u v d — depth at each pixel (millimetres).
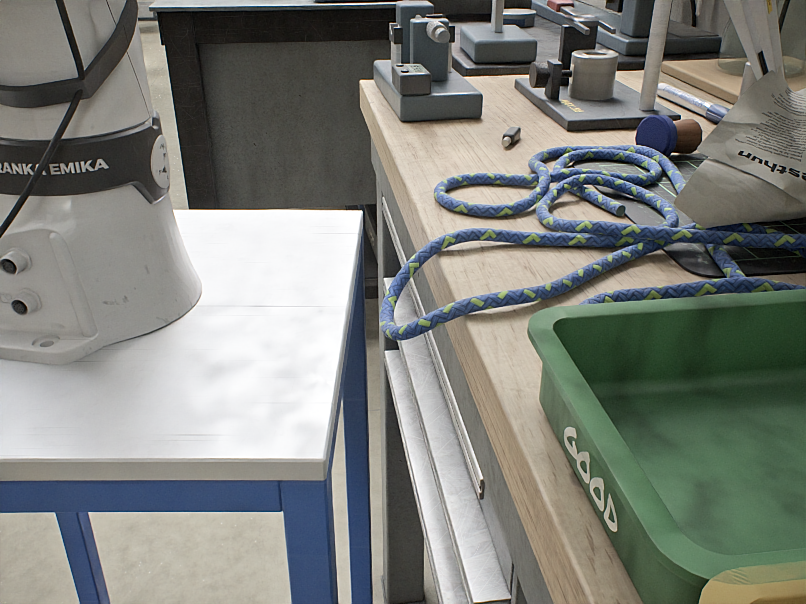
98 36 470
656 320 349
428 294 627
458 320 449
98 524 1530
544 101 837
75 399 476
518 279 477
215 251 672
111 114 492
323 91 1825
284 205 1944
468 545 595
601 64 822
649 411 350
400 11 885
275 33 1689
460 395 521
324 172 1918
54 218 495
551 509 299
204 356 519
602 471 280
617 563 275
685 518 291
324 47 1779
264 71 1785
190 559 1448
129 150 505
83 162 487
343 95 1836
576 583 272
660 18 756
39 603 1364
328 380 493
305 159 1896
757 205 490
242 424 453
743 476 311
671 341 356
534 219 565
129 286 532
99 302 520
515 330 421
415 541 1281
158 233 546
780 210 492
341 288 609
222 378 496
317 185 1932
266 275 630
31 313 527
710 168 497
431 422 733
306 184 1926
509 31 1131
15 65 457
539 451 329
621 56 1124
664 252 512
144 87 518
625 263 497
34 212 497
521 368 387
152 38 6608
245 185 1905
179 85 1699
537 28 1359
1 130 481
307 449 432
